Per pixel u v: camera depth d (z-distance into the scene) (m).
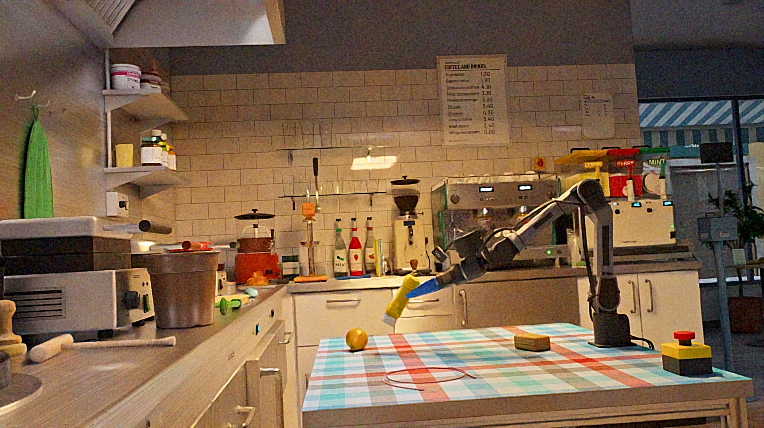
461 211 3.575
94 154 2.492
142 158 2.637
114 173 2.620
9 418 0.580
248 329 1.829
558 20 4.106
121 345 1.014
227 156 3.855
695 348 1.234
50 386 0.730
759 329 6.496
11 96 1.845
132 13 2.616
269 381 2.031
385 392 1.223
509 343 1.756
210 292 1.349
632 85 4.121
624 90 4.114
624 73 4.122
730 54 7.272
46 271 1.200
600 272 1.636
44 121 2.057
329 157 3.910
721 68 7.250
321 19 3.965
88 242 1.211
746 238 6.495
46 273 1.200
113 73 2.667
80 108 2.370
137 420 0.689
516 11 4.084
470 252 1.640
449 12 4.043
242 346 1.691
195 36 2.633
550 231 3.614
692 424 3.427
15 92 1.871
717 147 4.002
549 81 4.072
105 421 0.593
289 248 3.851
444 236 3.543
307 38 3.949
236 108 3.879
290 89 3.917
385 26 3.999
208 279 1.342
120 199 2.644
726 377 1.194
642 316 3.381
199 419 1.117
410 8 4.022
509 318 3.290
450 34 4.034
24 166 1.905
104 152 2.606
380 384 1.300
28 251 1.200
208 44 2.635
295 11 3.954
